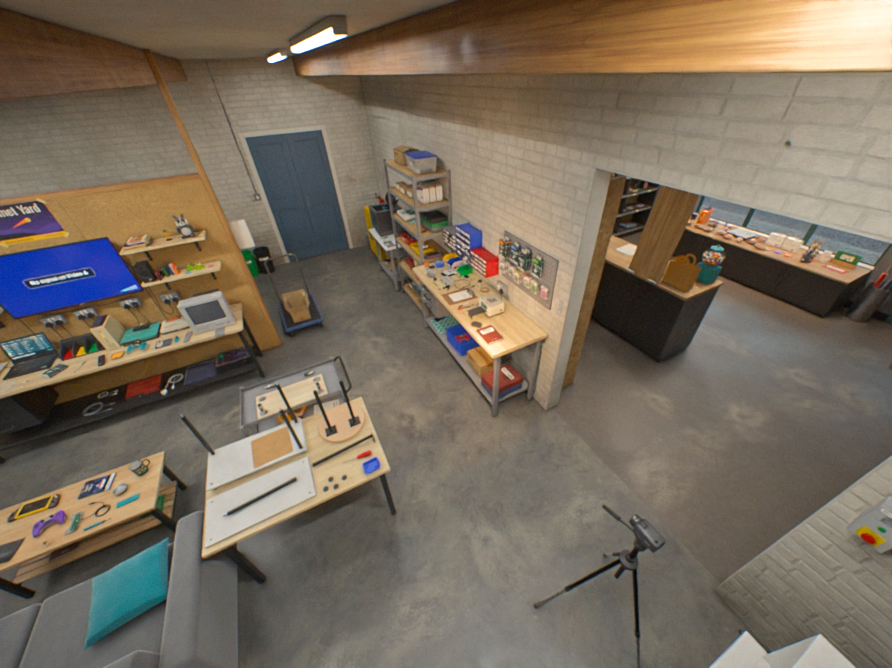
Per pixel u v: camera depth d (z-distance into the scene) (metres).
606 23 0.801
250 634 2.163
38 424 3.348
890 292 4.117
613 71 0.822
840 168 1.185
